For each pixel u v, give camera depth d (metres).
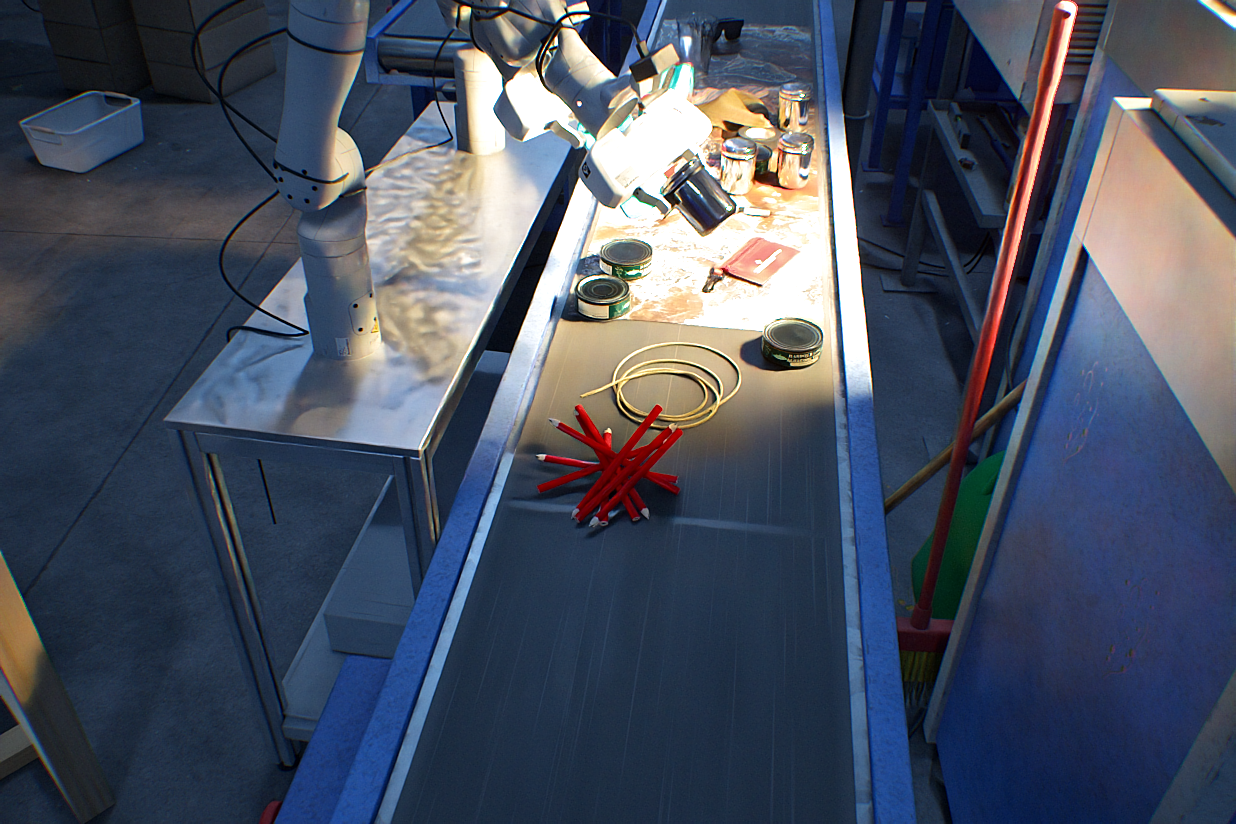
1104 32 1.864
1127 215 1.153
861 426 1.335
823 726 0.975
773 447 1.305
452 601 1.103
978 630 1.651
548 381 1.413
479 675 1.018
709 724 0.976
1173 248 1.043
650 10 2.757
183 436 1.443
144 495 2.496
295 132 1.316
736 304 1.576
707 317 1.546
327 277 1.454
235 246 3.489
